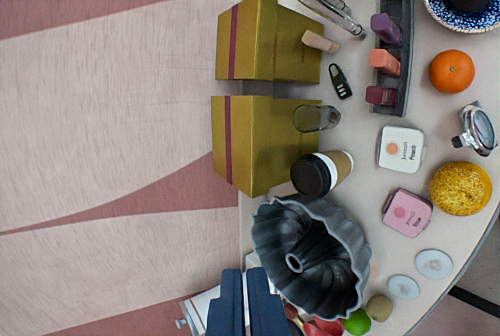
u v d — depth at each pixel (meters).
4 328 0.128
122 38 0.241
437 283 0.181
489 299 0.443
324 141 0.339
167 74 0.301
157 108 0.304
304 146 0.322
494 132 0.128
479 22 0.122
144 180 0.313
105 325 0.283
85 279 0.255
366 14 0.238
